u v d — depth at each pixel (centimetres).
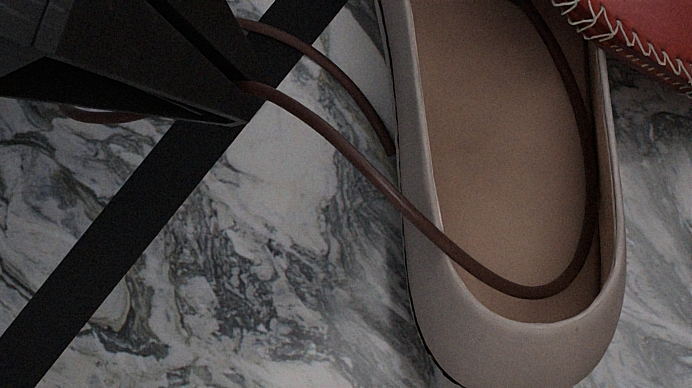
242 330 51.1
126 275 51.4
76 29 35.2
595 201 46.2
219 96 41.3
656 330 51.1
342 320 51.2
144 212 51.7
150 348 51.0
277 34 52.2
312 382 50.9
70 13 34.9
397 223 51.6
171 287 51.3
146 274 51.4
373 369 50.9
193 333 51.1
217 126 52.1
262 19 52.7
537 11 49.4
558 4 43.6
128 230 51.6
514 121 48.0
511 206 46.9
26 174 51.9
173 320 51.2
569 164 47.3
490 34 49.8
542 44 49.5
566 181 47.1
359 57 52.5
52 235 51.6
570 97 48.0
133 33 37.2
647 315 51.1
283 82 52.4
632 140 52.0
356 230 51.6
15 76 40.7
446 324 41.7
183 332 51.1
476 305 39.9
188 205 51.7
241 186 51.8
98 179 51.9
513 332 39.7
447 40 49.7
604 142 46.1
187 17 39.1
